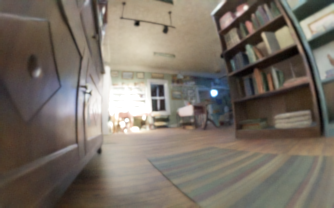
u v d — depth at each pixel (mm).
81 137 425
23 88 126
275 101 1148
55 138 228
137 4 2709
